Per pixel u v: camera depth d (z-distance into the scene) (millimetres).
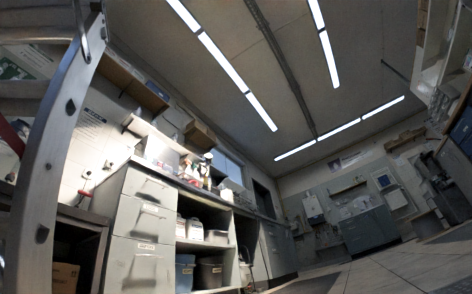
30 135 221
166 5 1825
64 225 637
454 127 1129
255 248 1994
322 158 5086
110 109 1615
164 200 1064
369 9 2049
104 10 352
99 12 340
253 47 2432
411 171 3538
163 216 1000
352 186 4067
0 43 296
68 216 568
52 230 247
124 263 676
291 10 2061
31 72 986
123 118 1727
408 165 3637
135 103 1969
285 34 2322
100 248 620
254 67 2691
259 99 3201
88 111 1371
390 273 784
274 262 1923
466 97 886
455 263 441
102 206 910
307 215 4244
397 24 2212
